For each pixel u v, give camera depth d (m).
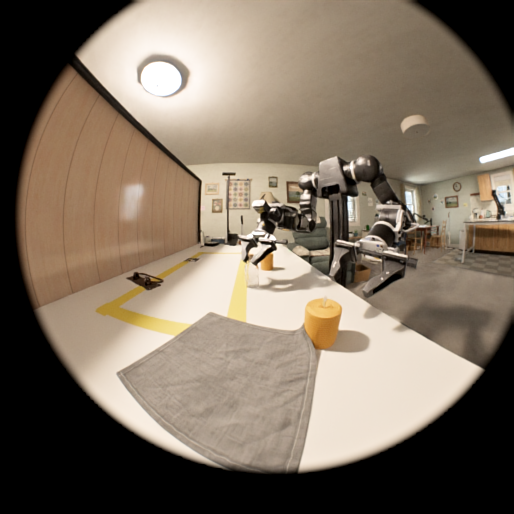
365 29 0.311
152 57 0.412
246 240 0.432
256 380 0.099
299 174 3.007
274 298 0.321
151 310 0.197
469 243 1.637
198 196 1.206
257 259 0.385
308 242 2.348
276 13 0.309
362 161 0.435
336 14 0.263
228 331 0.189
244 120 1.509
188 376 0.085
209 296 0.310
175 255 0.697
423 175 2.725
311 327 0.158
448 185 2.565
